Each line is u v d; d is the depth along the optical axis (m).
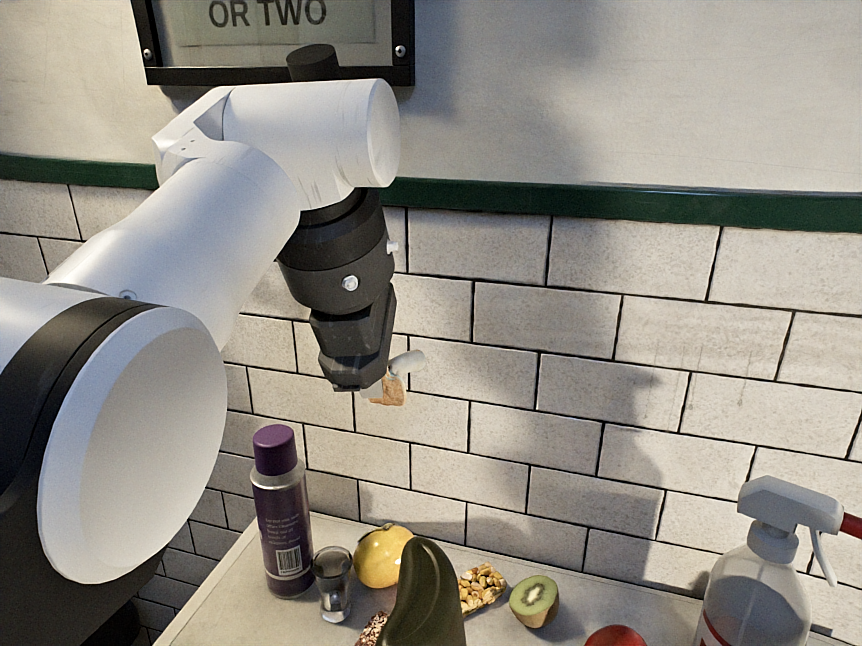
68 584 0.144
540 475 0.684
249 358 0.747
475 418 0.680
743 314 0.545
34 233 0.774
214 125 0.351
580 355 0.610
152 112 0.653
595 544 0.699
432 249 0.613
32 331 0.143
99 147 0.693
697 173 0.513
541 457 0.673
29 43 0.665
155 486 0.164
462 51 0.532
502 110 0.541
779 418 0.573
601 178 0.539
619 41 0.492
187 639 0.623
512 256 0.590
